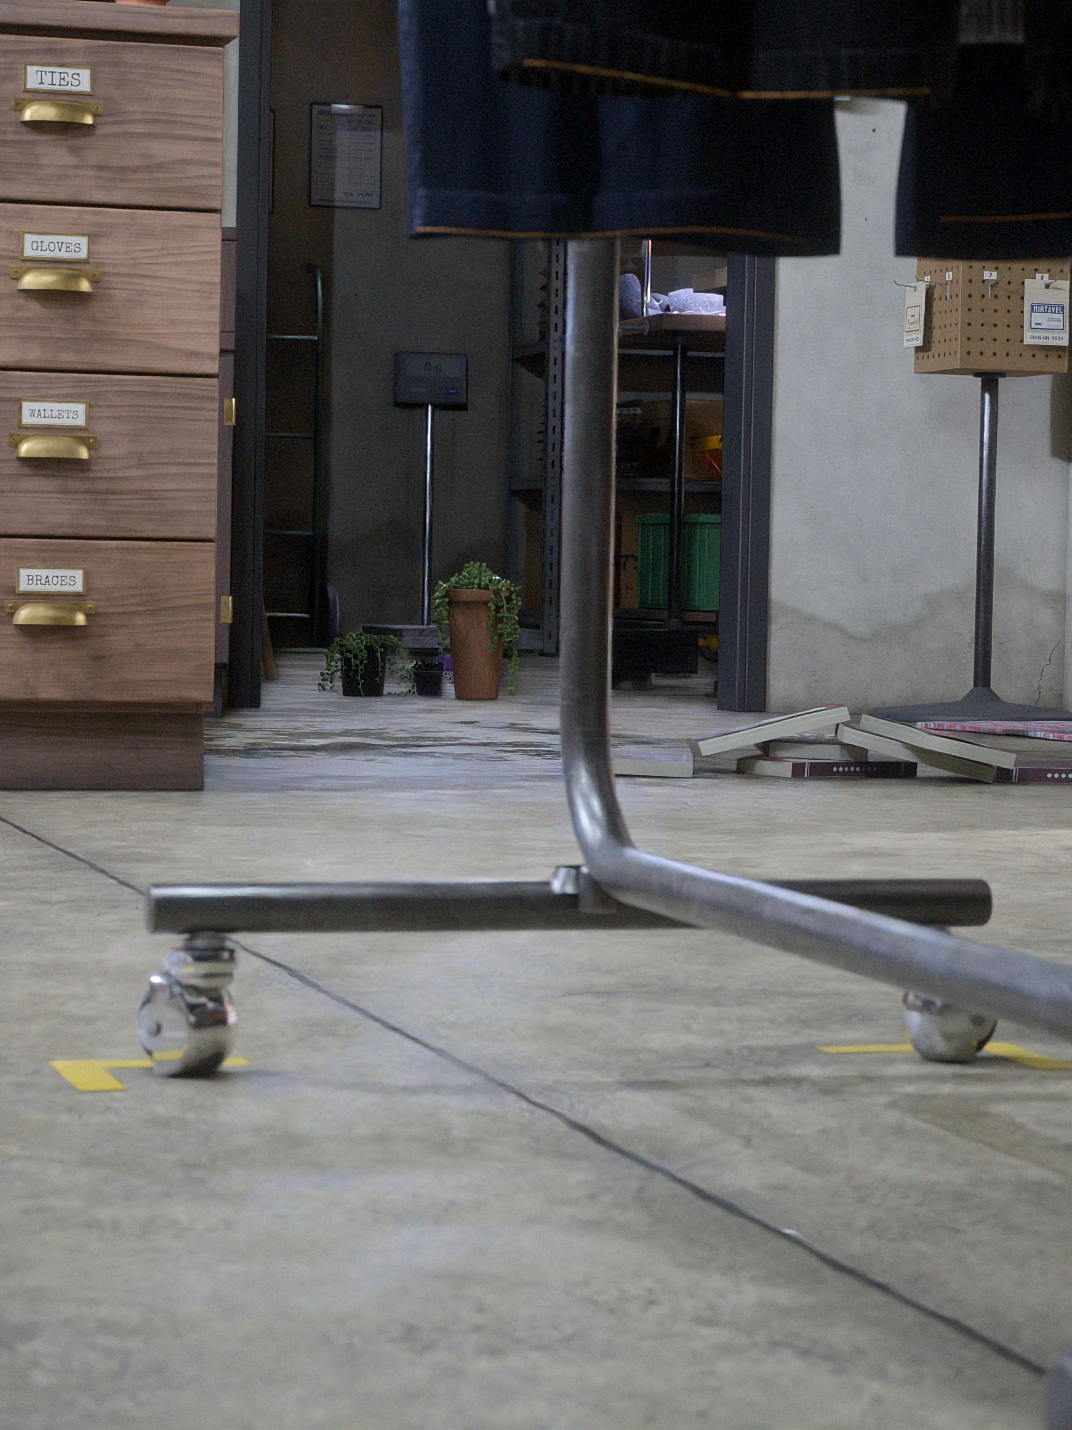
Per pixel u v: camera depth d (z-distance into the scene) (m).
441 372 10.712
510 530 10.872
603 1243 1.394
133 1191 1.487
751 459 6.644
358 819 3.670
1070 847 3.485
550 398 10.435
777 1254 1.378
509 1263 1.350
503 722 6.011
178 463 4.011
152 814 3.682
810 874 3.113
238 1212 1.444
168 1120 1.677
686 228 1.464
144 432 3.999
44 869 3.009
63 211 3.962
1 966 2.292
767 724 4.616
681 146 1.464
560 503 10.930
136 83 3.978
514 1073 1.856
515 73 1.311
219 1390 1.134
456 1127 1.674
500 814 3.786
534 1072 1.861
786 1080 1.850
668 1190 1.515
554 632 10.472
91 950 2.396
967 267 6.321
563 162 1.451
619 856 1.784
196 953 1.803
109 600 3.997
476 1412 1.111
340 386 10.719
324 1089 1.786
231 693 6.388
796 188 1.496
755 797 4.156
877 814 3.905
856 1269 1.352
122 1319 1.237
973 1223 1.453
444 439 10.817
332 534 10.734
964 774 4.533
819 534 6.697
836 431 6.697
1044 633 6.835
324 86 10.663
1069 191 1.520
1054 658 6.843
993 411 6.444
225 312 5.898
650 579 9.067
